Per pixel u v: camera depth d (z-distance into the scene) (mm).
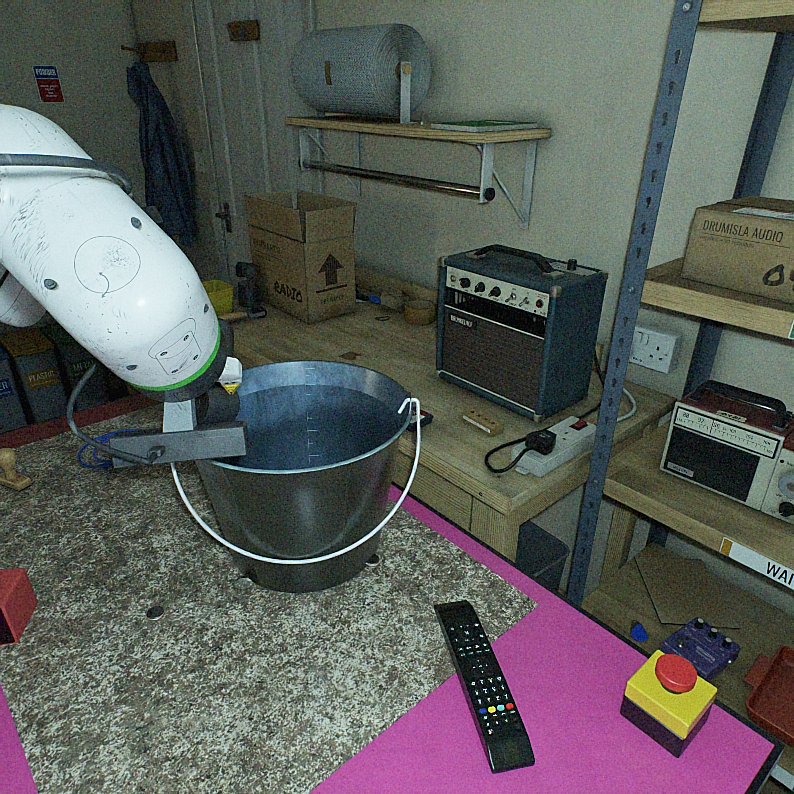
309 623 814
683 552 1542
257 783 633
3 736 683
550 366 1227
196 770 645
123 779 638
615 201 1397
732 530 1025
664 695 666
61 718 698
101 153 3020
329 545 815
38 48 2727
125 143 3074
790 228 850
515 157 1561
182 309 446
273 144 2370
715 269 943
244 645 783
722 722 699
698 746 674
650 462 1205
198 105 2674
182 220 2972
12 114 448
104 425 1279
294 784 632
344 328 1795
